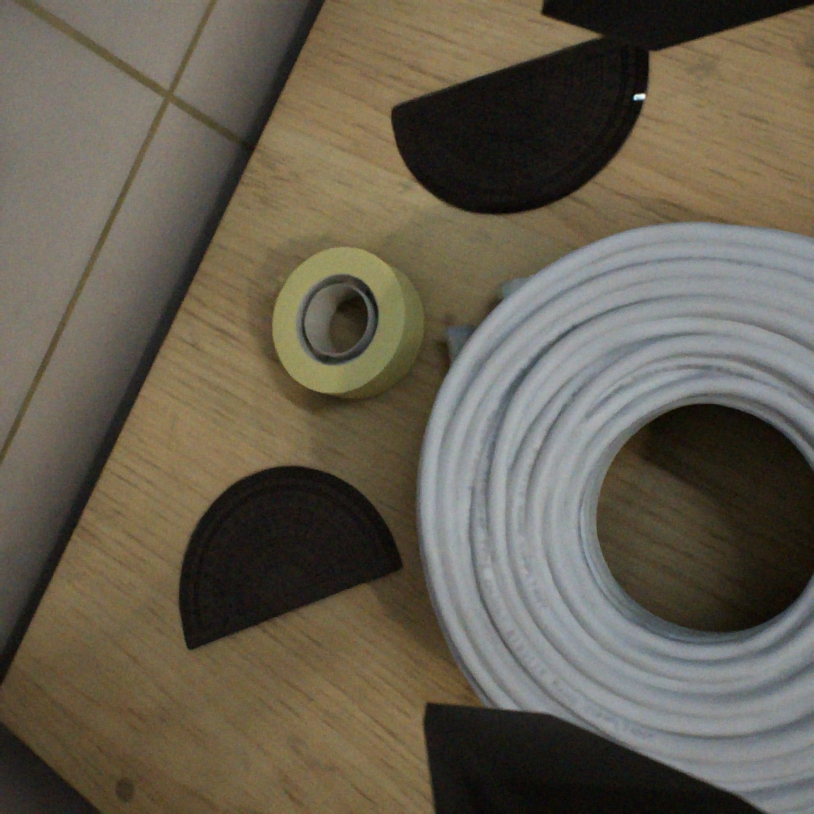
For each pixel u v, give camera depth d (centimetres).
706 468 30.7
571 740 6.4
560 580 26.8
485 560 27.5
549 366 27.3
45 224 34.2
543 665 26.5
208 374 38.9
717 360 25.9
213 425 38.5
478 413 28.1
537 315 27.5
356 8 38.2
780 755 23.9
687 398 26.5
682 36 7.1
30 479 39.5
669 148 32.5
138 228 38.1
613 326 26.7
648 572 31.1
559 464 27.4
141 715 38.3
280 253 38.2
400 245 36.1
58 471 40.7
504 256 34.4
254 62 39.4
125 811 38.0
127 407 42.5
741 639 24.9
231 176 41.4
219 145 39.9
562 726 6.7
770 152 31.1
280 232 38.4
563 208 33.7
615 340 26.8
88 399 40.2
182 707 37.5
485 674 27.1
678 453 31.2
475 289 34.7
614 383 26.9
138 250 38.7
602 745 6.4
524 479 27.4
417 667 33.9
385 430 35.5
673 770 6.1
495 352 27.9
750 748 24.0
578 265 27.4
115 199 36.4
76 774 39.2
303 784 35.1
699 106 32.2
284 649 36.0
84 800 41.5
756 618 29.6
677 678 25.1
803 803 23.6
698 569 30.5
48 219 34.2
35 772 41.7
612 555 31.6
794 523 29.5
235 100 39.5
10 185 32.3
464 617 27.4
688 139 32.2
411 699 33.8
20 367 36.3
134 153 36.2
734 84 31.9
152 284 40.3
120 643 39.1
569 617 26.6
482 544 27.6
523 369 27.8
